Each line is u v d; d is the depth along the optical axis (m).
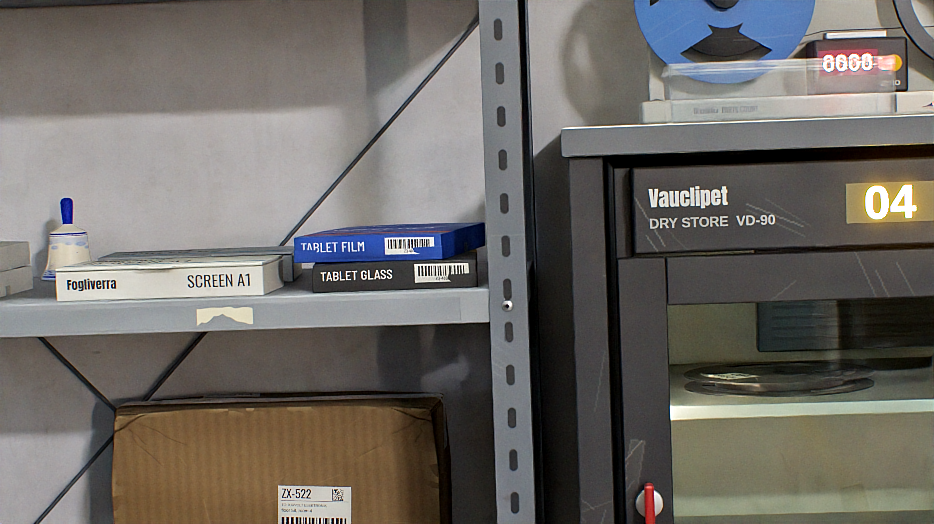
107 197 2.346
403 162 2.325
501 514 1.915
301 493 2.191
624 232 1.873
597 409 1.856
